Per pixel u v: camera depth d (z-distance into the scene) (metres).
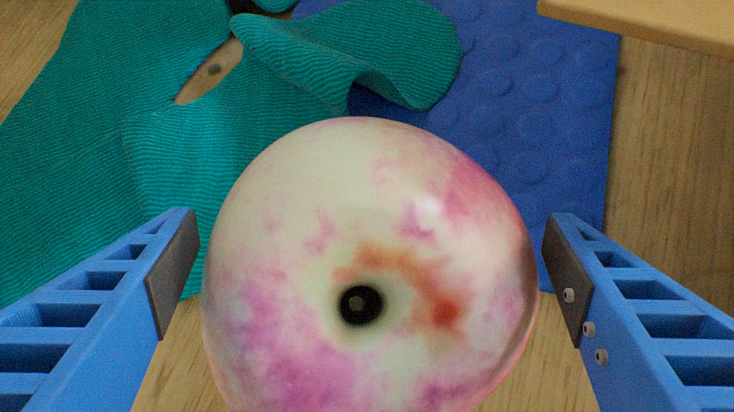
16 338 0.085
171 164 0.245
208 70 0.287
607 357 0.094
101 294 0.095
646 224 0.225
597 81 0.250
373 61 0.267
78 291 0.096
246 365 0.108
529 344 0.211
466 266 0.105
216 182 0.240
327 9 0.285
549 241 0.123
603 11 0.090
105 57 0.294
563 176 0.233
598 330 0.098
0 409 0.077
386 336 0.112
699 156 0.234
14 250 0.249
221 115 0.262
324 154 0.112
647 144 0.239
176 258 0.115
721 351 0.083
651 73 0.254
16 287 0.241
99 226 0.251
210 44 0.290
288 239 0.105
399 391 0.107
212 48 0.290
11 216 0.256
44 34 0.313
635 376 0.084
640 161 0.236
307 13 0.289
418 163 0.112
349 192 0.105
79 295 0.095
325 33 0.277
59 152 0.272
